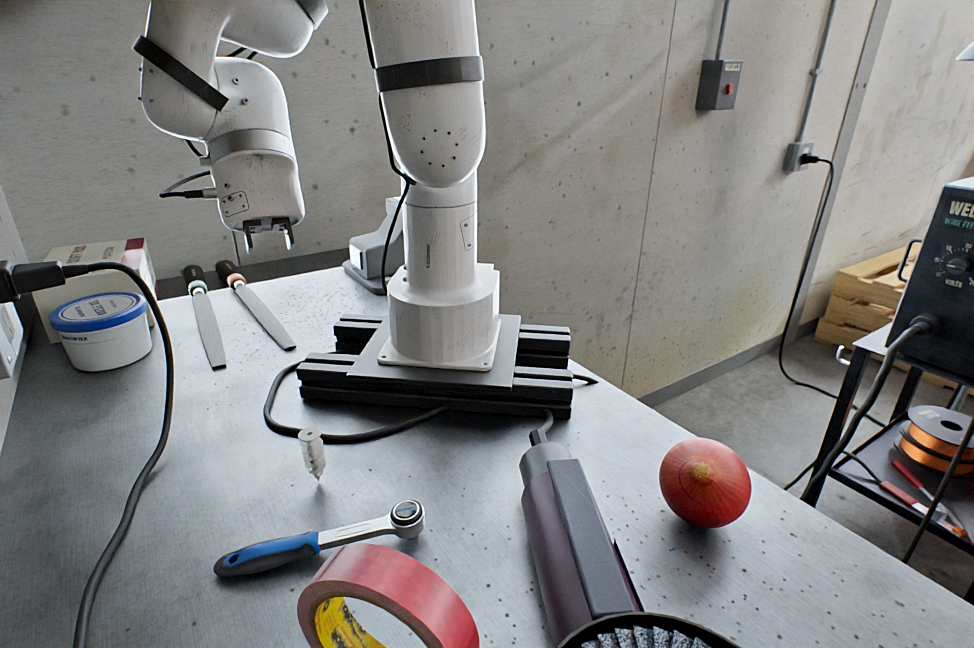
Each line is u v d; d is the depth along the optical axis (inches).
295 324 30.87
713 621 14.39
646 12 55.59
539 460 17.36
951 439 58.15
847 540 16.92
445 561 16.08
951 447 58.24
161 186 37.00
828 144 86.26
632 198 64.58
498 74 48.53
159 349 28.06
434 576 11.22
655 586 15.35
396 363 23.08
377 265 35.91
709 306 83.45
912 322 47.89
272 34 18.26
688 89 63.29
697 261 77.17
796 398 87.20
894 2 82.15
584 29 52.02
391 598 10.52
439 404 23.07
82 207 34.95
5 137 31.70
